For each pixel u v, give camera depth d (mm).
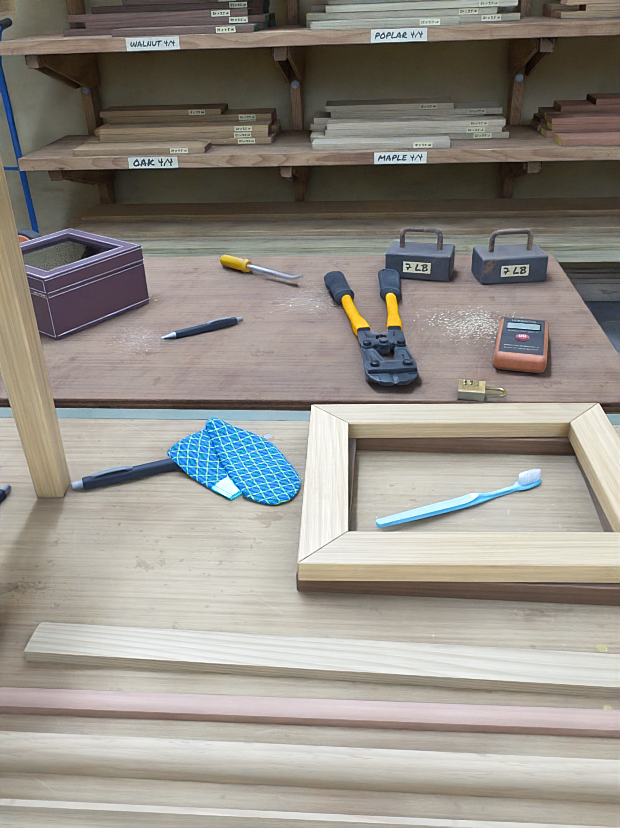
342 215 2793
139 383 1047
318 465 698
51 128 3034
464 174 2987
